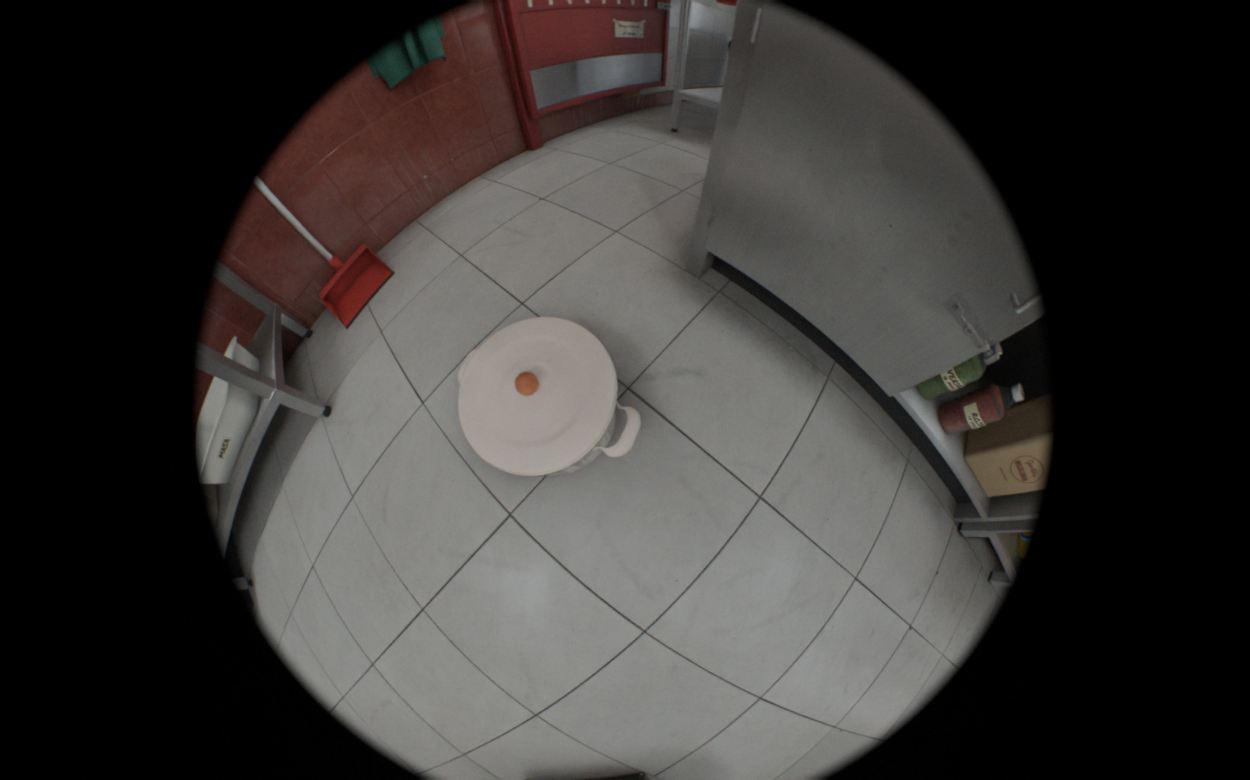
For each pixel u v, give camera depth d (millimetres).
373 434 501
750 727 287
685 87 1069
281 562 364
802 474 464
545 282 611
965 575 324
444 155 655
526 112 700
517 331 411
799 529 433
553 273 619
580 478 474
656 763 262
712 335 558
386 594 385
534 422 367
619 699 333
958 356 229
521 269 629
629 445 386
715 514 449
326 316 638
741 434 492
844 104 135
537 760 260
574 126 937
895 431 480
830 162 210
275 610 295
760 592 398
